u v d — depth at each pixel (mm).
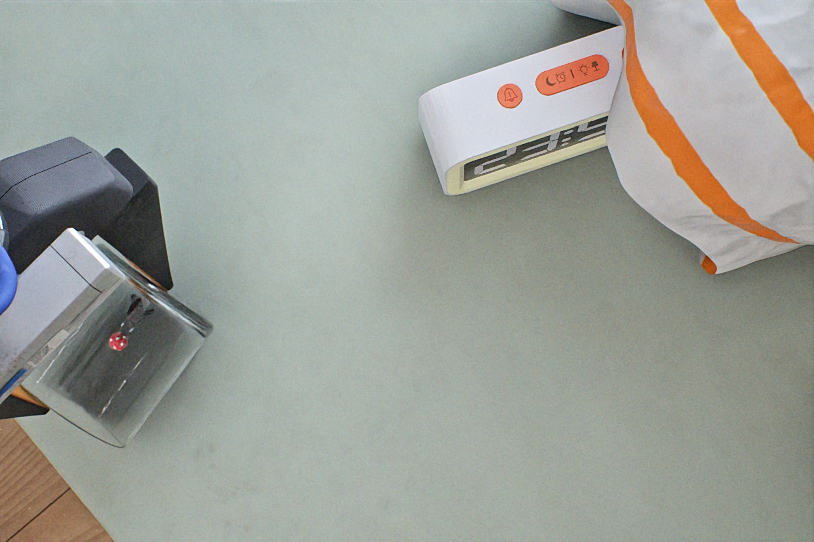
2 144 768
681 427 750
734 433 749
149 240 647
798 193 644
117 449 750
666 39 628
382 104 770
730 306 756
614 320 756
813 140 632
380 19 775
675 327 755
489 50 772
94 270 513
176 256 761
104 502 747
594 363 754
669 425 750
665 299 757
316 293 759
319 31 774
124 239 627
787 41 628
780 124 629
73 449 750
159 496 747
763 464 747
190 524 746
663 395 752
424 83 771
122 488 748
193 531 745
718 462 748
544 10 775
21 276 514
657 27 628
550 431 750
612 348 754
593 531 744
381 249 761
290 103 770
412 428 750
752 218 666
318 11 775
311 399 752
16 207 556
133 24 775
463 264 760
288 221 763
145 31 775
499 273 759
